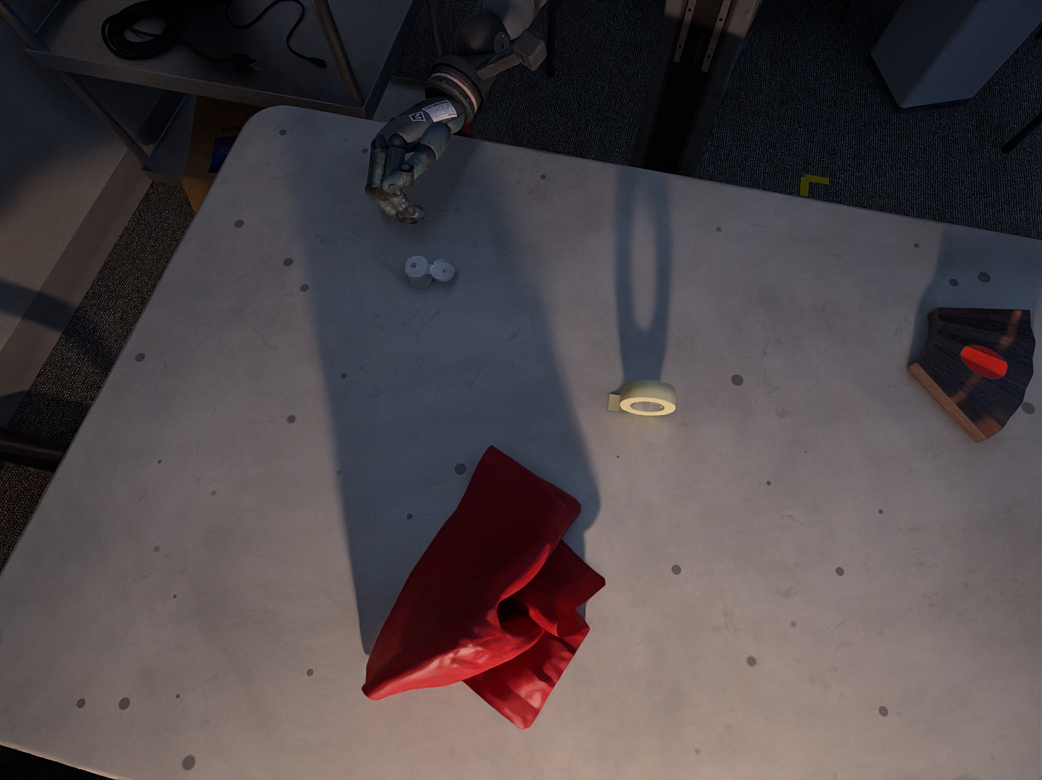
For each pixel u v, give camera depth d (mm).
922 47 1518
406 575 504
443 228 637
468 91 569
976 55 1487
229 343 588
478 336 588
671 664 476
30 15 1202
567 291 607
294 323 596
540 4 621
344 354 582
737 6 780
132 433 553
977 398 541
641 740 456
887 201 1541
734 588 497
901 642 481
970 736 455
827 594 495
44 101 1268
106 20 1076
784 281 609
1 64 1168
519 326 592
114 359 1391
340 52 892
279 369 577
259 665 478
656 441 546
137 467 541
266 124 695
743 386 566
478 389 567
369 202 651
